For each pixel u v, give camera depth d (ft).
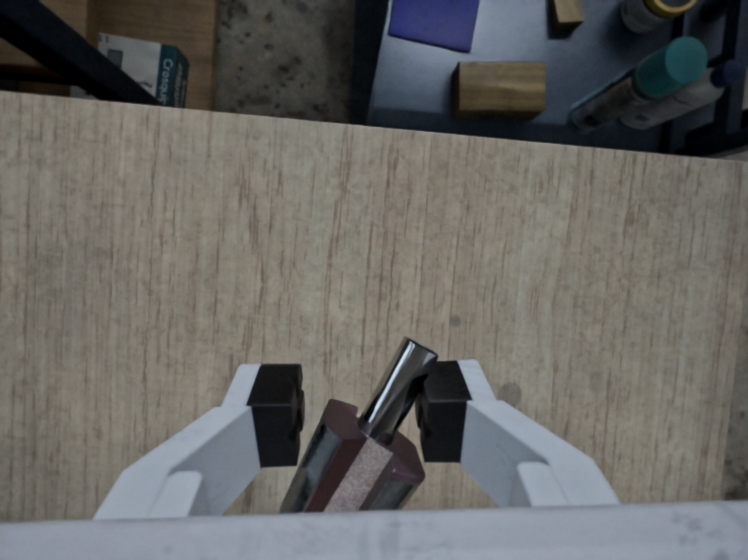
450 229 0.576
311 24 2.973
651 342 0.607
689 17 2.556
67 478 0.561
